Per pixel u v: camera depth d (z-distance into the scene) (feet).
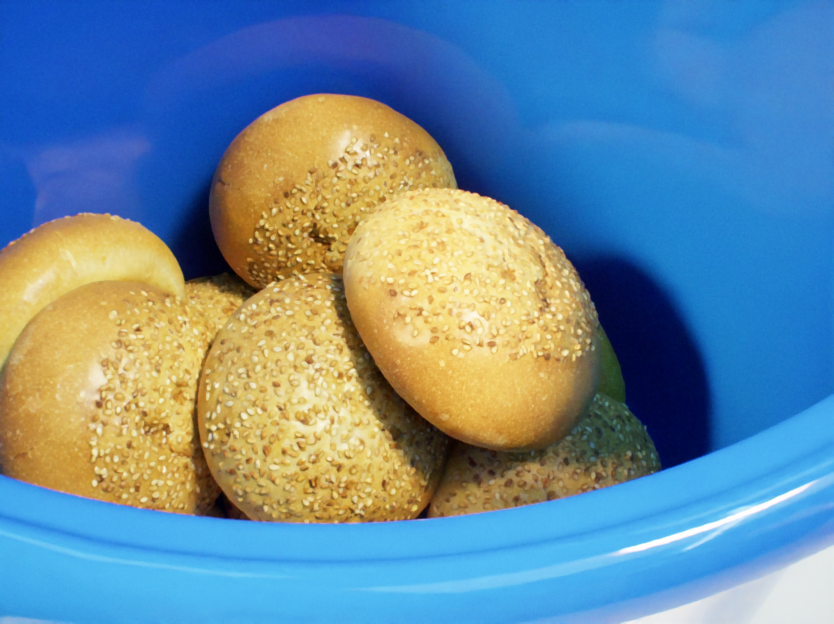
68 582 0.561
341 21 1.426
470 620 0.566
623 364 1.586
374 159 1.436
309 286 1.295
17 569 0.564
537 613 0.569
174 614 0.560
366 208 1.443
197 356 1.294
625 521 0.587
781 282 1.256
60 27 1.314
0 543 0.565
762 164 1.250
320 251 1.467
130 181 1.499
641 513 0.591
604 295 1.554
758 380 1.318
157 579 0.560
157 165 1.505
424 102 1.496
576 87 1.401
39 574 0.563
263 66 1.458
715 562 0.582
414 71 1.467
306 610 0.559
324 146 1.428
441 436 1.319
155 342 1.265
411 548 0.580
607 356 1.420
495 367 1.206
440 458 1.323
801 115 1.179
